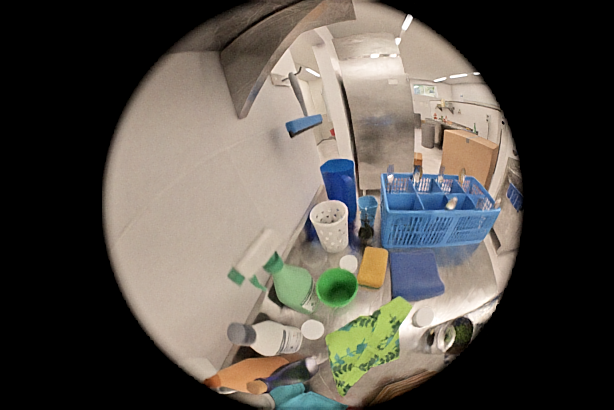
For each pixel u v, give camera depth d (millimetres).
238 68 135
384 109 1168
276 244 187
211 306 150
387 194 381
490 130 843
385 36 776
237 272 130
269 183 307
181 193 132
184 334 82
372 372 118
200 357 79
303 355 189
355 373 127
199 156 153
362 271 311
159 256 93
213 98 149
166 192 110
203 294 143
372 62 856
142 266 65
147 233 82
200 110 135
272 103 289
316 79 4285
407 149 1338
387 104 1118
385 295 268
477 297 119
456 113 1909
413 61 1927
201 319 123
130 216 60
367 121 1331
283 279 200
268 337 137
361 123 1372
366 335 185
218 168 187
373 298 273
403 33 755
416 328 166
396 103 1068
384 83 975
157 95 60
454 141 1206
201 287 144
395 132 1281
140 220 74
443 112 2587
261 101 254
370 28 880
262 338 127
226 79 151
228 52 112
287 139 364
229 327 110
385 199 337
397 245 358
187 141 130
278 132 325
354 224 495
